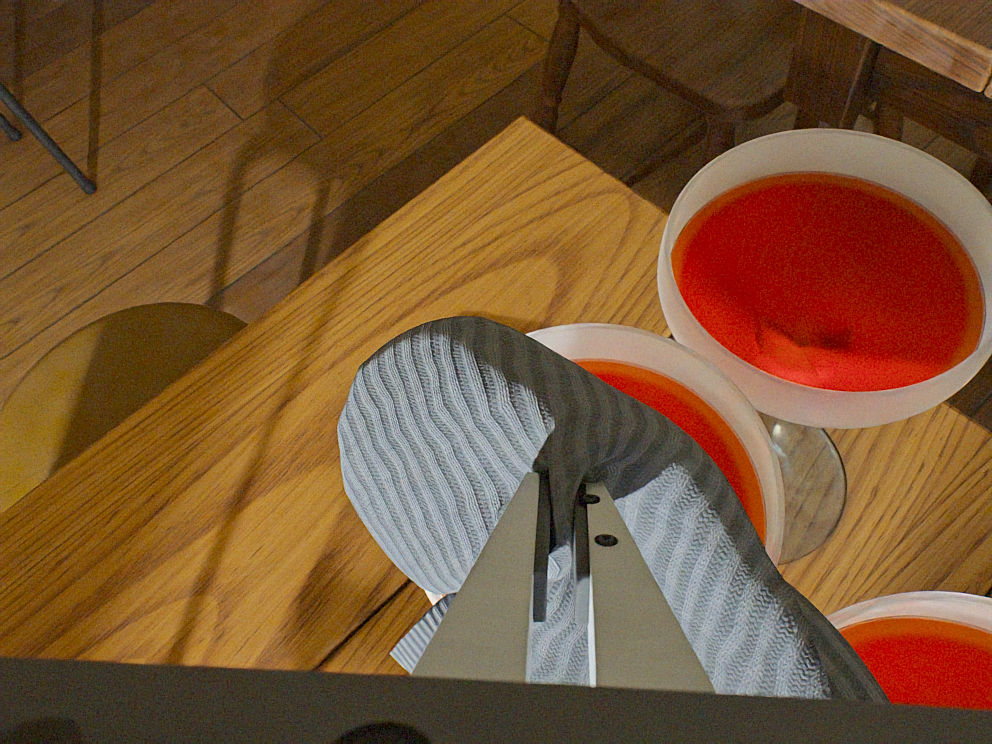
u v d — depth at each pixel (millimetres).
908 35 520
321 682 65
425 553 170
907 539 351
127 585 383
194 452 415
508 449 152
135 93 1710
